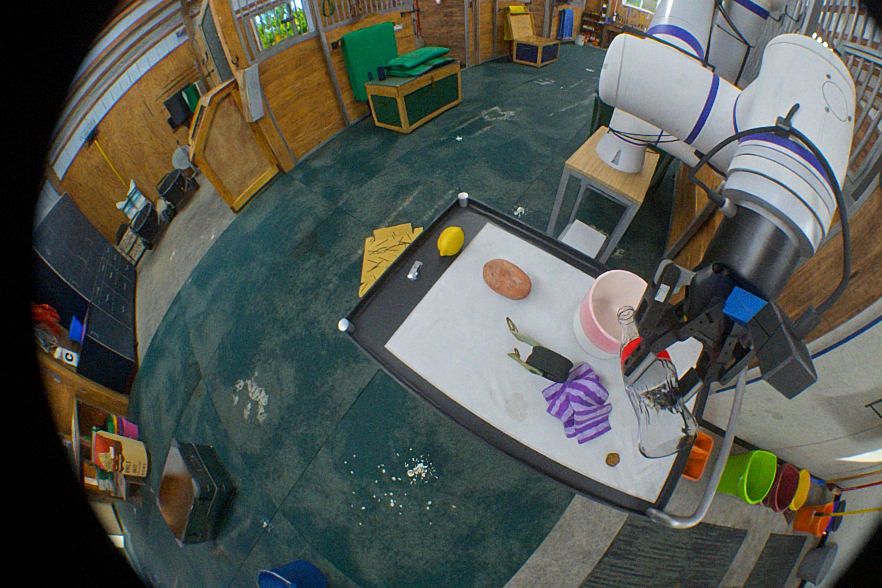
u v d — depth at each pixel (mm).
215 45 893
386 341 490
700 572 502
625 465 367
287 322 1354
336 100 2202
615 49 189
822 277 275
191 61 1314
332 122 2337
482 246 607
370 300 532
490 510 915
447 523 870
